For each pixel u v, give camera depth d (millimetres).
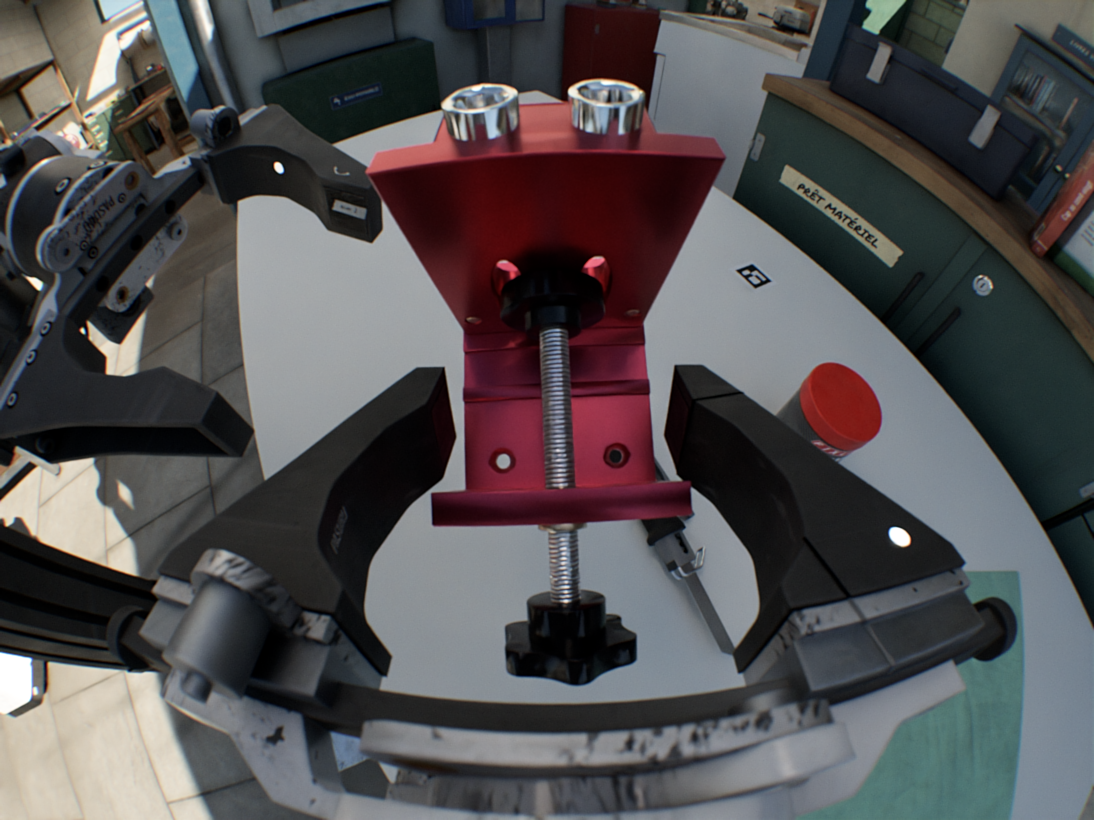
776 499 76
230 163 108
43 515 850
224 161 105
